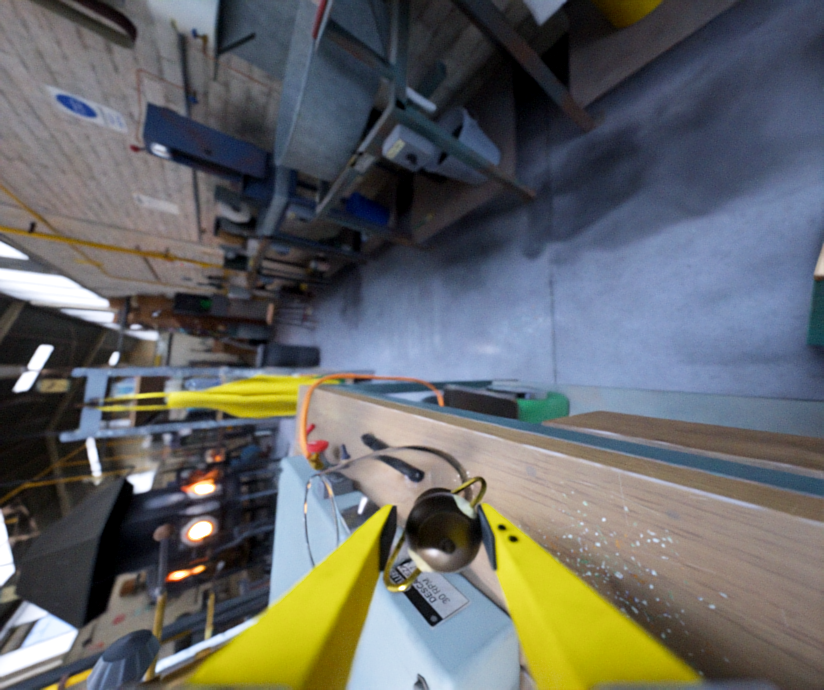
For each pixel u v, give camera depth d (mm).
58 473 11225
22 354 7947
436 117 1585
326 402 533
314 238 3142
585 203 1045
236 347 8095
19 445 9645
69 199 2445
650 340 850
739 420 580
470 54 1261
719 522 120
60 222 2773
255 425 7336
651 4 804
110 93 1470
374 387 796
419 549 104
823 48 645
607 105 1014
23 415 9278
